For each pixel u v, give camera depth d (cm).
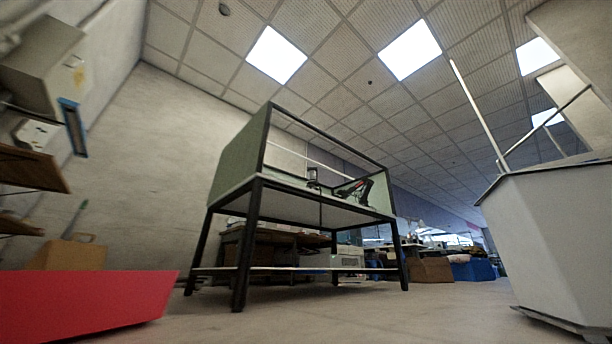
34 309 44.2
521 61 277.0
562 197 63.6
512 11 223.9
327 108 357.6
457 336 54.9
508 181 71.8
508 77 300.3
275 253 304.1
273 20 231.9
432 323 68.5
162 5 218.8
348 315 80.8
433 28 239.6
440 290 184.0
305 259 185.2
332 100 340.8
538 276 65.3
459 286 231.2
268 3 217.2
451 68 287.0
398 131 416.2
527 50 263.2
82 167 200.1
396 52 265.6
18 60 89.4
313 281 329.6
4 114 104.1
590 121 245.2
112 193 207.9
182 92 297.0
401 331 59.5
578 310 52.4
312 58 273.4
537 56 270.6
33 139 132.1
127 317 59.8
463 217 1087.3
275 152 376.1
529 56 270.6
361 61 277.3
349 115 373.7
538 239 61.9
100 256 106.2
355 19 231.0
